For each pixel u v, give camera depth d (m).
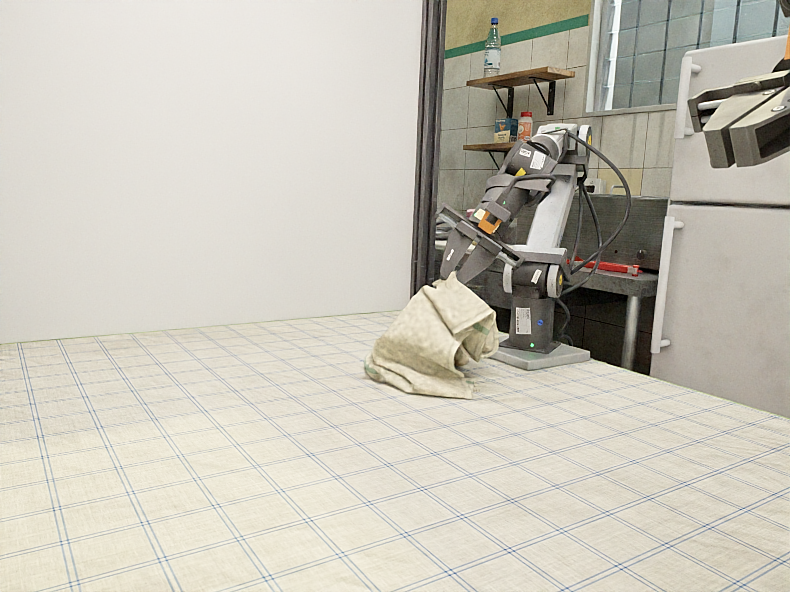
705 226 1.509
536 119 2.709
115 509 0.538
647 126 2.276
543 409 0.834
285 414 0.780
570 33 2.532
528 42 2.719
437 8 1.366
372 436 0.721
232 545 0.491
